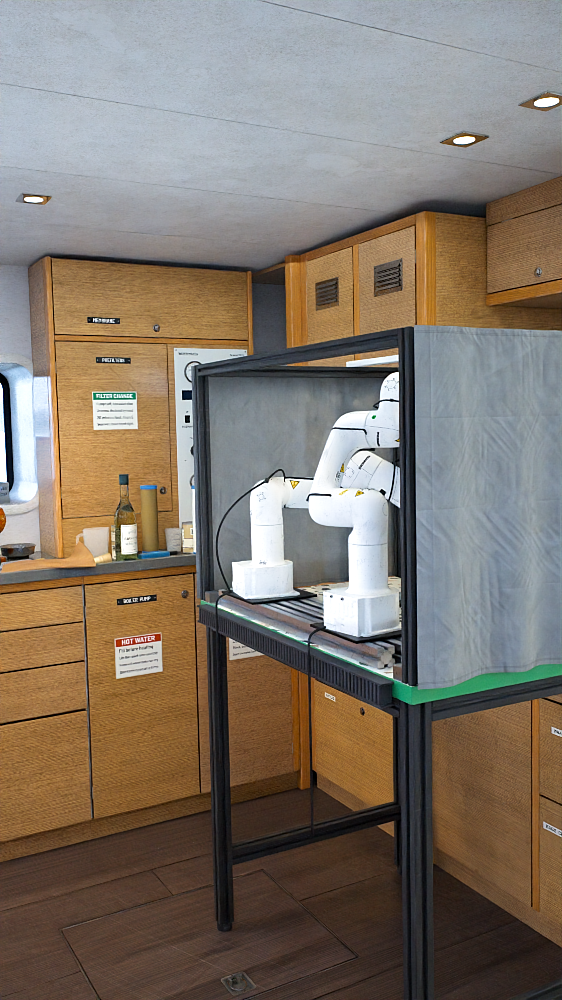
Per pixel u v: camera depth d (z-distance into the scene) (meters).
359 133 2.050
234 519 2.459
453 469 1.541
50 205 2.550
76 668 2.911
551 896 2.311
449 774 2.646
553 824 2.289
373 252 2.824
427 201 2.655
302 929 2.441
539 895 2.353
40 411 3.256
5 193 2.421
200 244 3.081
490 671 1.640
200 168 2.268
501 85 1.793
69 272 3.121
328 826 2.576
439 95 1.836
